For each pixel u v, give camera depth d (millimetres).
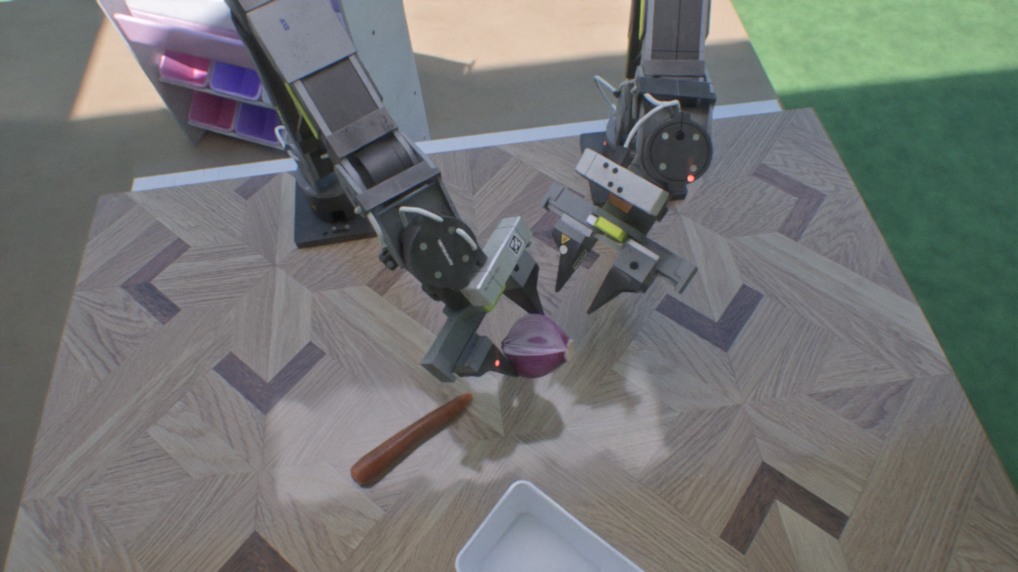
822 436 741
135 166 2202
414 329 835
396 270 885
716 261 873
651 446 743
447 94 2326
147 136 2276
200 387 804
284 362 818
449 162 985
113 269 904
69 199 2136
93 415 789
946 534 680
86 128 2312
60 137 2293
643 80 597
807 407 760
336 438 763
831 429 745
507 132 1017
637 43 759
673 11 624
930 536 679
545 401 777
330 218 902
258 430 771
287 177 981
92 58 2521
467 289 539
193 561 695
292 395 793
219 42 1718
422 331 833
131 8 1818
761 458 731
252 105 2152
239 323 850
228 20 1721
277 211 947
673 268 630
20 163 2234
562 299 851
